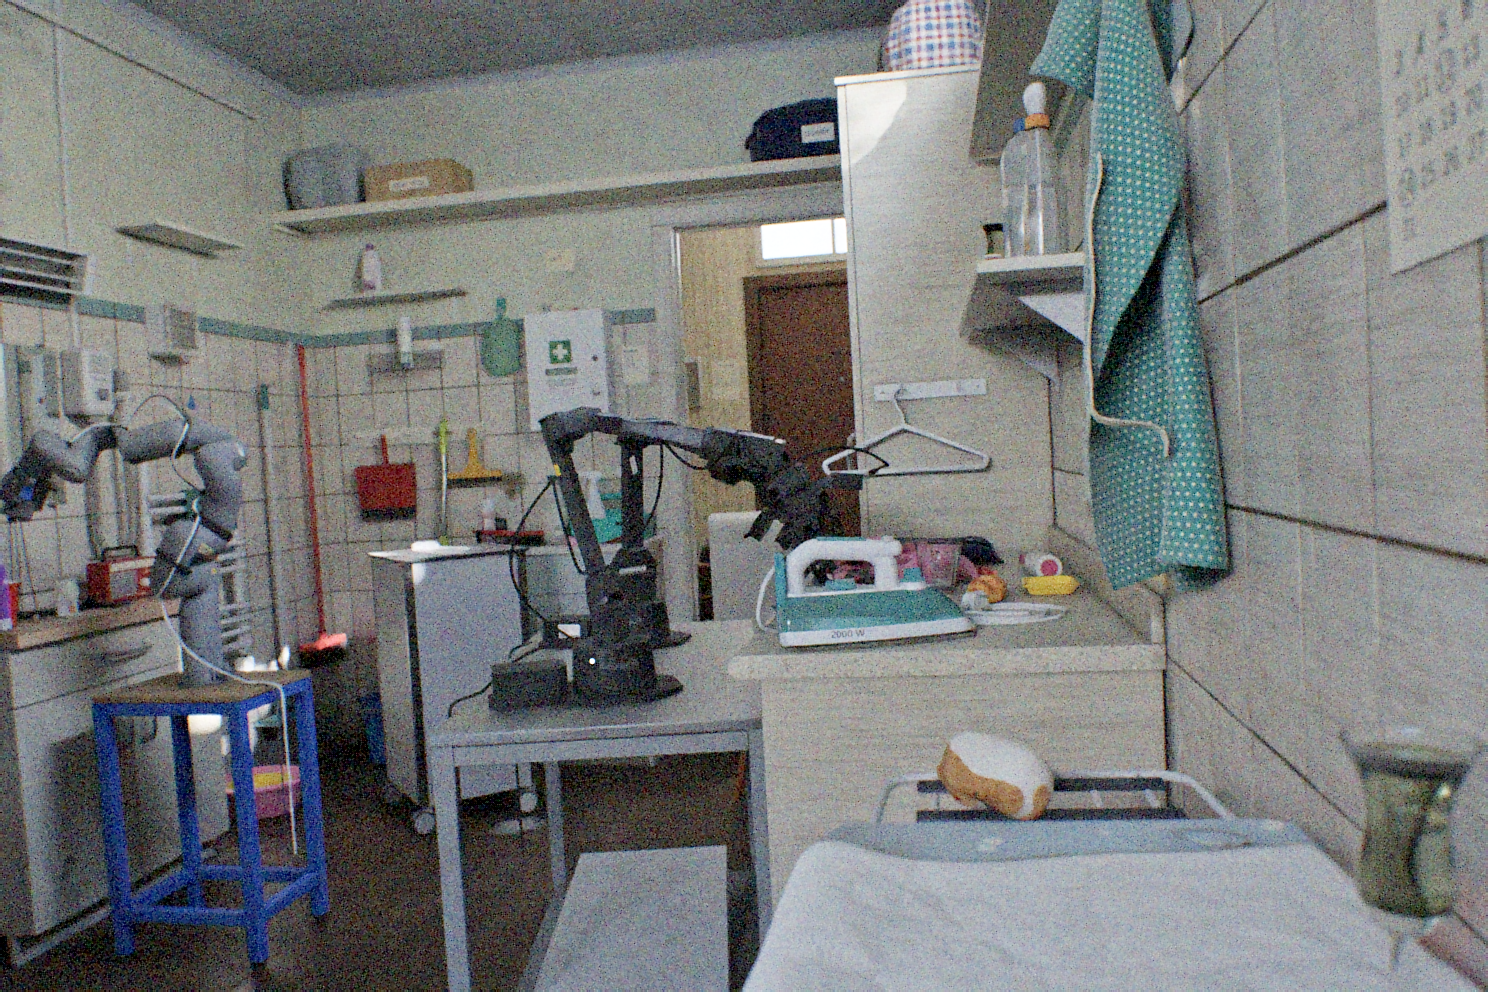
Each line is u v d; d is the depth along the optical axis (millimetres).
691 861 2323
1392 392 688
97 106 3539
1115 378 1206
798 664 1495
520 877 3174
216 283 4126
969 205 2646
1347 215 746
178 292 3907
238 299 4258
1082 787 924
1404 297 663
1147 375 1203
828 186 4378
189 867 2964
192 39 3987
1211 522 1064
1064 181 2168
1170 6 1168
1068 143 2082
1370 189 704
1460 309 593
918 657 1468
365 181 4448
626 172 4529
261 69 4352
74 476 2699
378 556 3747
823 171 4214
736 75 4438
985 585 1857
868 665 1480
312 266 4773
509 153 4606
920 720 1476
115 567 3241
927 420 2685
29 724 2713
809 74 4390
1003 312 2136
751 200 4435
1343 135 744
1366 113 702
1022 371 2643
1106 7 1135
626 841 3432
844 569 2155
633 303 4548
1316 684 856
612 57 4476
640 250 4534
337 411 4783
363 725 4828
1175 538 1078
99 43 3527
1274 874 683
